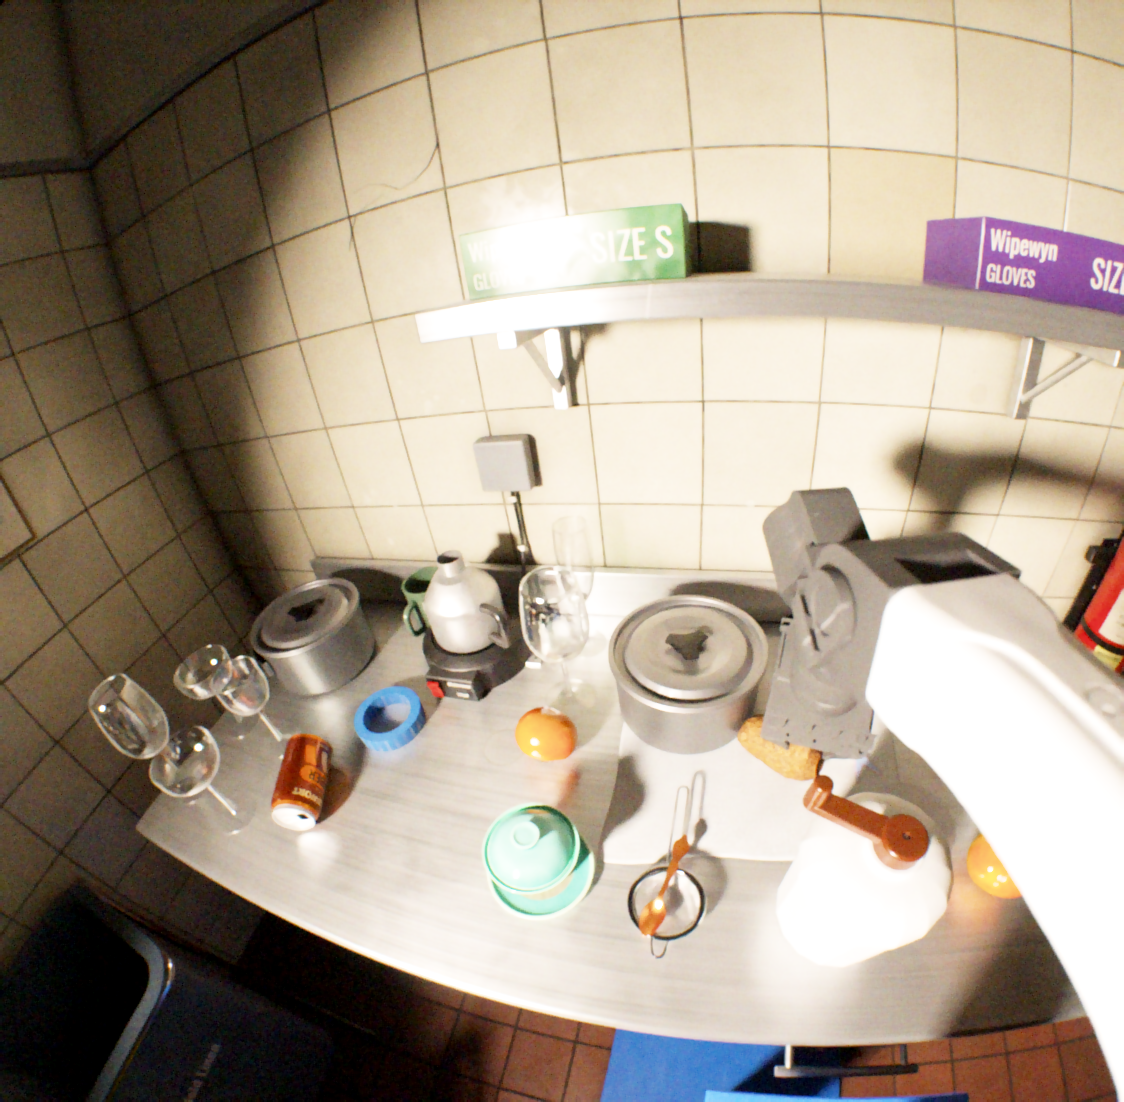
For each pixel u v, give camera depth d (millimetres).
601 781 559
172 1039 405
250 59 408
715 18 340
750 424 607
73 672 621
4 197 383
